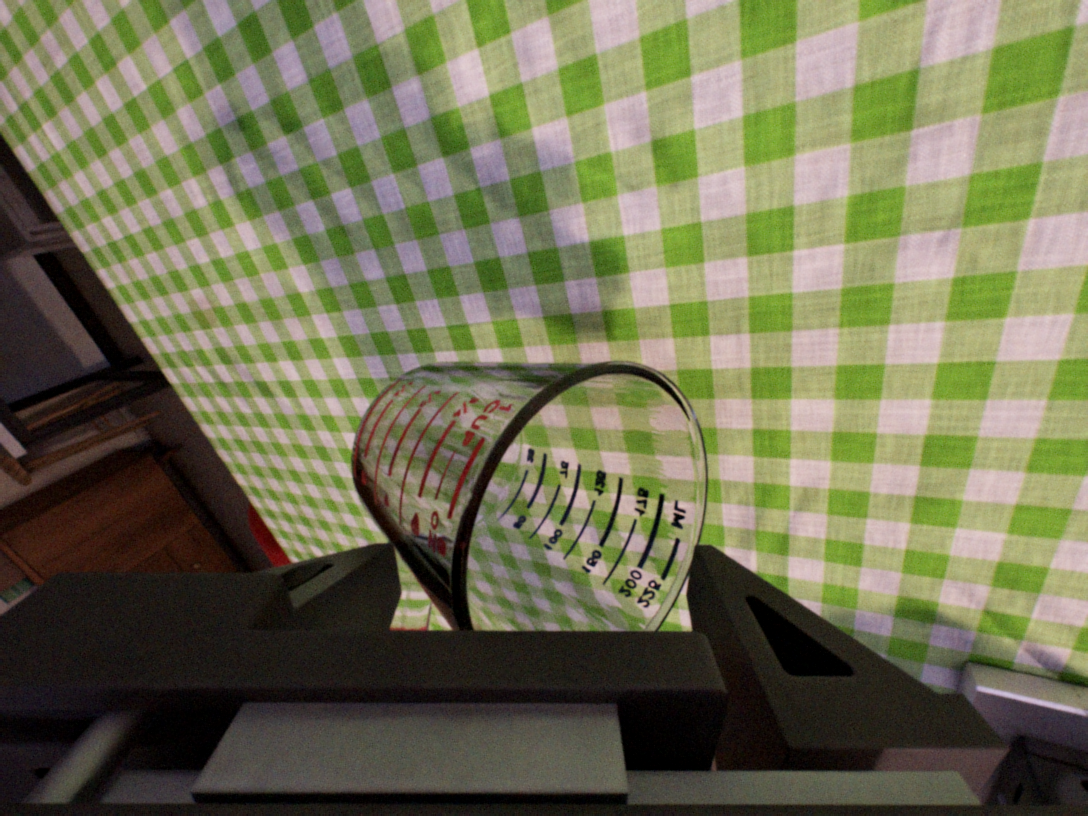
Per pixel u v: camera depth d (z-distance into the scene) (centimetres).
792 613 8.7
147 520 261.4
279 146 26.2
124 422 283.8
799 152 16.4
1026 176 14.4
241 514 298.1
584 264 22.0
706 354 21.7
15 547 216.4
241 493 279.7
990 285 16.1
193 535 282.3
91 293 229.1
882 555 23.2
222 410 46.2
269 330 35.8
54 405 256.3
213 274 35.1
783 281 18.8
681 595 31.2
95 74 29.5
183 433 270.4
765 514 24.9
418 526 8.7
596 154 19.3
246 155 27.6
